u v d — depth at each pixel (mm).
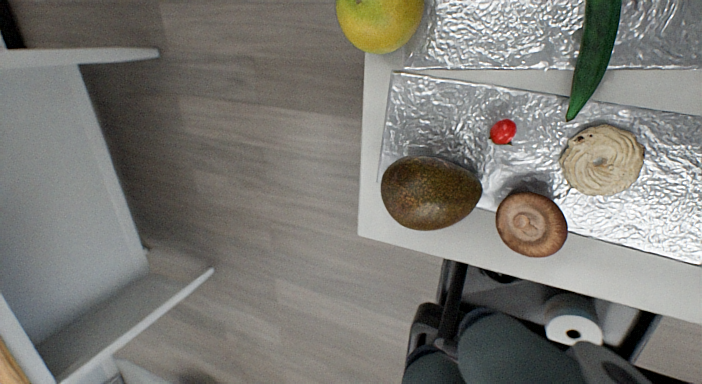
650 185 278
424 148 342
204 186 1708
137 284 1836
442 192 284
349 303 1635
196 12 1307
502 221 314
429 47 301
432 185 283
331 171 1360
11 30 1769
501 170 320
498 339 86
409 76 319
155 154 1759
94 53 1231
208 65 1388
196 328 2362
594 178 281
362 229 416
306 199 1473
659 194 278
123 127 1773
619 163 271
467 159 329
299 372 2065
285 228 1599
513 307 732
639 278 311
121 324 1575
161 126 1653
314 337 1859
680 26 233
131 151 1830
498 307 747
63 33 1660
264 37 1235
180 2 1317
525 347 84
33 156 1357
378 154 365
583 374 82
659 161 269
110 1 1457
